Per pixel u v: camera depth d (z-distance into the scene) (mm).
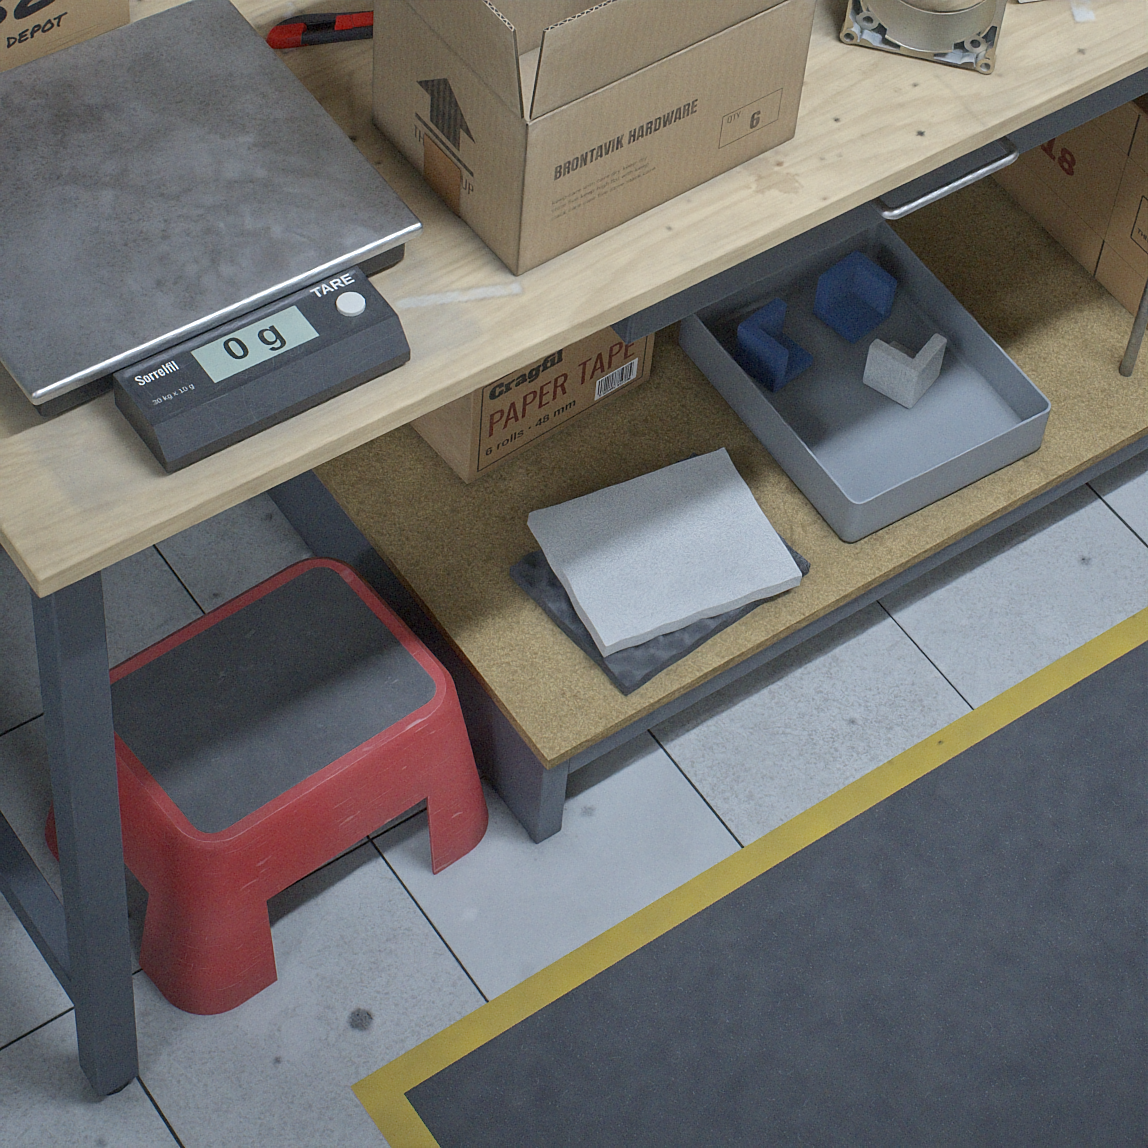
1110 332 3354
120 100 2348
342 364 2232
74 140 2314
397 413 2250
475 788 2972
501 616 3007
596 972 2932
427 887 2977
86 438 2194
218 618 2893
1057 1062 2926
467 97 2277
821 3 2592
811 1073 2888
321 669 2867
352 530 3095
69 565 2122
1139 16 2628
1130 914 3043
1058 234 3429
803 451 3111
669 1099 2854
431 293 2323
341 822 2830
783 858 3038
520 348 2298
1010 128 2542
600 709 2948
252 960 2849
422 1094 2830
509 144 2255
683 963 2948
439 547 3054
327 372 2226
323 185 2313
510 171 2272
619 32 2209
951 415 3243
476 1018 2890
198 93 2362
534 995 2910
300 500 3188
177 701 2827
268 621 2896
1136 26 2619
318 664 2871
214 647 2870
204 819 2748
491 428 3069
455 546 3057
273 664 2865
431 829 2940
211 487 2178
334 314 2245
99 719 2369
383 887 2972
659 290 2364
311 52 2481
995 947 3000
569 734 2925
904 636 3241
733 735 3133
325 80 2461
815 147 2476
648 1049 2885
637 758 3101
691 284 2388
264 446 2207
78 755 2385
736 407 3204
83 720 2356
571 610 2997
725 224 2407
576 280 2349
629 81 2269
